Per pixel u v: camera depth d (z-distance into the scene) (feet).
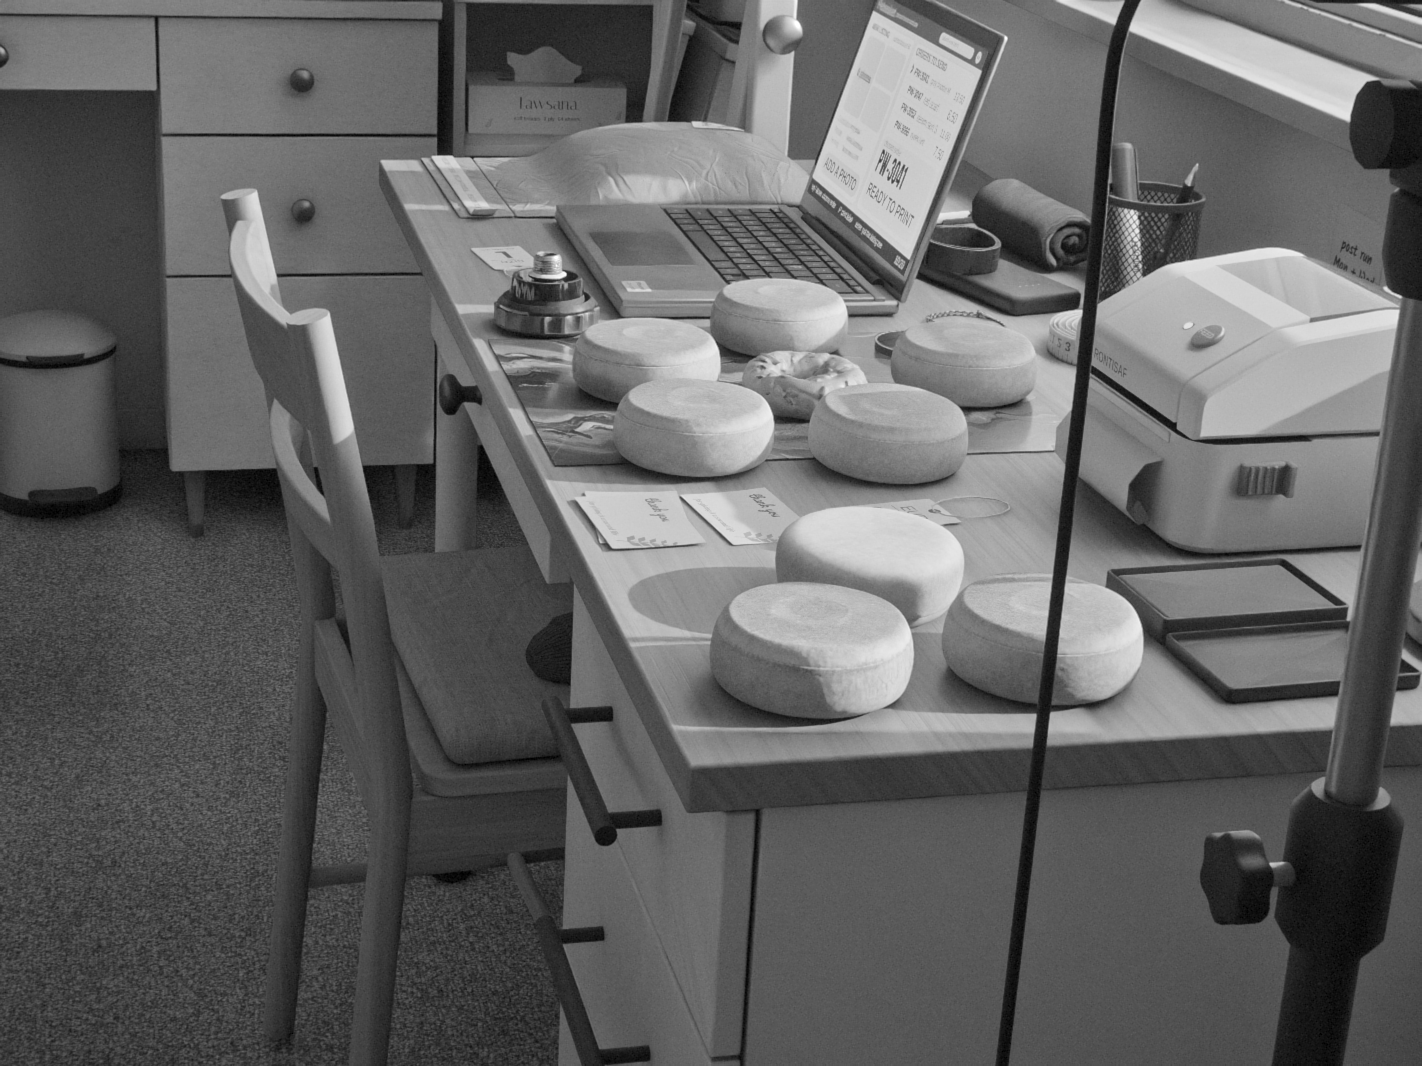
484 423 5.897
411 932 7.781
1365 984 4.029
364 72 10.290
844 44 9.631
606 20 11.771
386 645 5.455
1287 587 4.244
